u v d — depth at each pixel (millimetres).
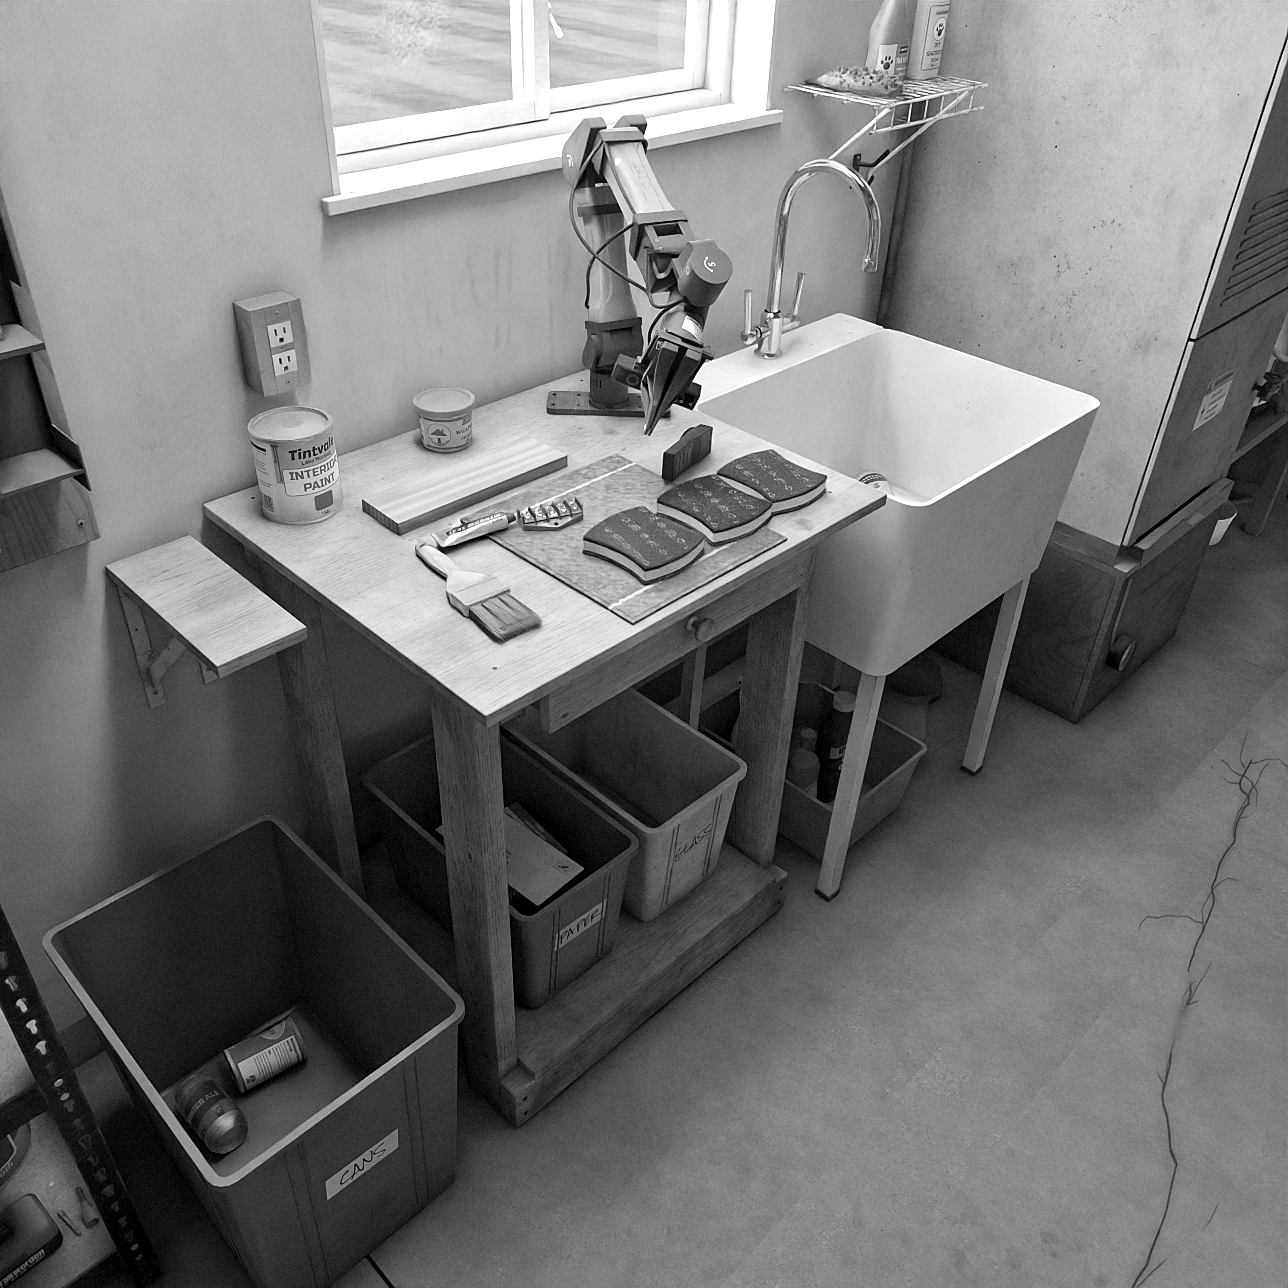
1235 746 2604
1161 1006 2021
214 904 1746
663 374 1471
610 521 1501
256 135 1401
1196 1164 1783
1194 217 2033
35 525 1380
